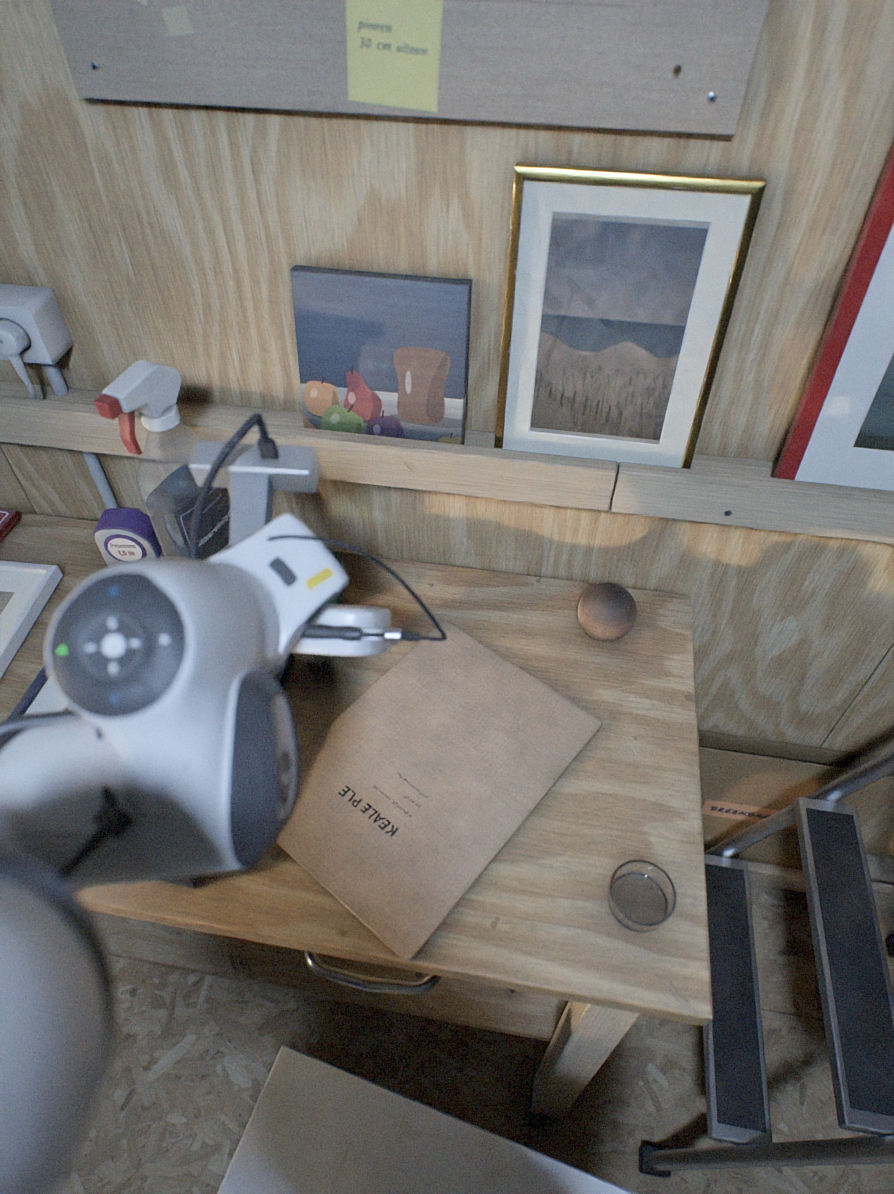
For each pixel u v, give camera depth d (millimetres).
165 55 631
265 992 1339
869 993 916
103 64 644
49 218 775
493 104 616
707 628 1058
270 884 665
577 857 681
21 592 875
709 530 928
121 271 806
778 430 811
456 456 803
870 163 617
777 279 696
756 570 963
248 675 422
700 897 658
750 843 1218
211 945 1135
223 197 729
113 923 1156
